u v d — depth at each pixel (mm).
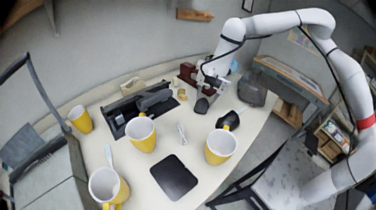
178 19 614
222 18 845
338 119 1086
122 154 360
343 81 146
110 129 412
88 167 298
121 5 356
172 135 440
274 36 1501
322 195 177
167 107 535
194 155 389
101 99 555
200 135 451
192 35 770
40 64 215
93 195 170
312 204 217
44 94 166
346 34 472
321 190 186
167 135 438
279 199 265
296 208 227
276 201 262
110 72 532
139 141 295
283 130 1691
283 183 305
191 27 718
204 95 638
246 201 950
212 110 557
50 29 179
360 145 95
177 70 841
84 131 369
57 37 228
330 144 1096
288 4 988
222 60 373
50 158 195
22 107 185
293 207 233
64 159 213
